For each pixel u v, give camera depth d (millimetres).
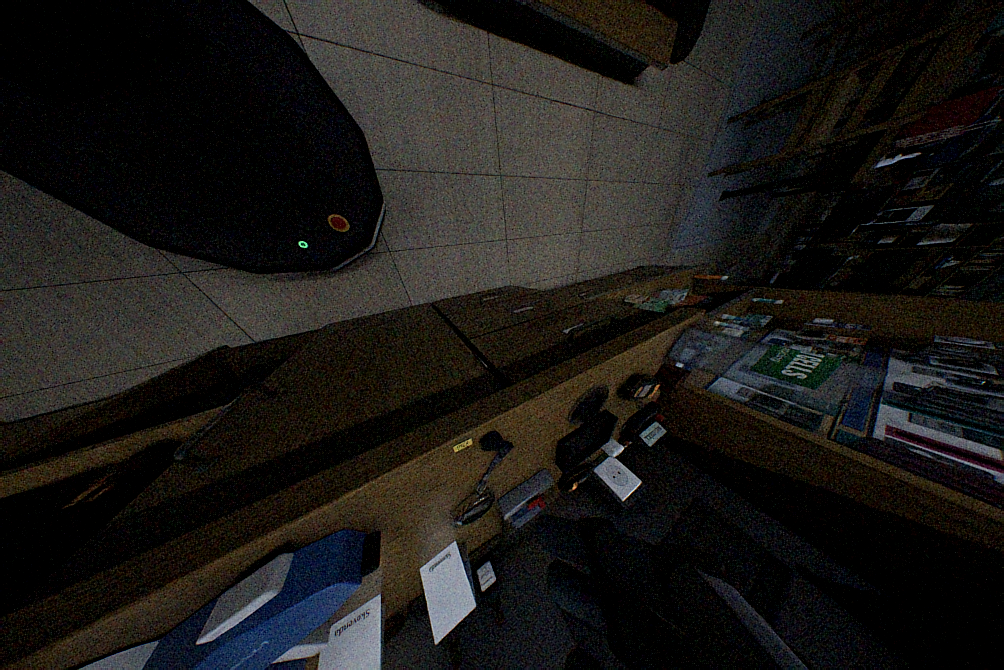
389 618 316
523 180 921
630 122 1055
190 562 126
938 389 602
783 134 1911
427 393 282
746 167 1518
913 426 577
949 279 4074
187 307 605
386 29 553
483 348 393
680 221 1730
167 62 325
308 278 710
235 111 374
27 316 488
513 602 371
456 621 252
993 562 259
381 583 249
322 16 498
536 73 762
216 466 209
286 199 452
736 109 1414
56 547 301
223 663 118
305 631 146
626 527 448
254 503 154
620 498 441
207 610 130
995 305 713
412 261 848
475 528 324
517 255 1087
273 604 127
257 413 284
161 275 556
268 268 488
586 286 1177
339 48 531
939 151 1404
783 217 3131
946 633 257
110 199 354
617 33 704
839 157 2652
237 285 634
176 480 199
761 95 1480
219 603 123
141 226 381
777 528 420
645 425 527
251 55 357
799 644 305
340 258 548
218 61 346
